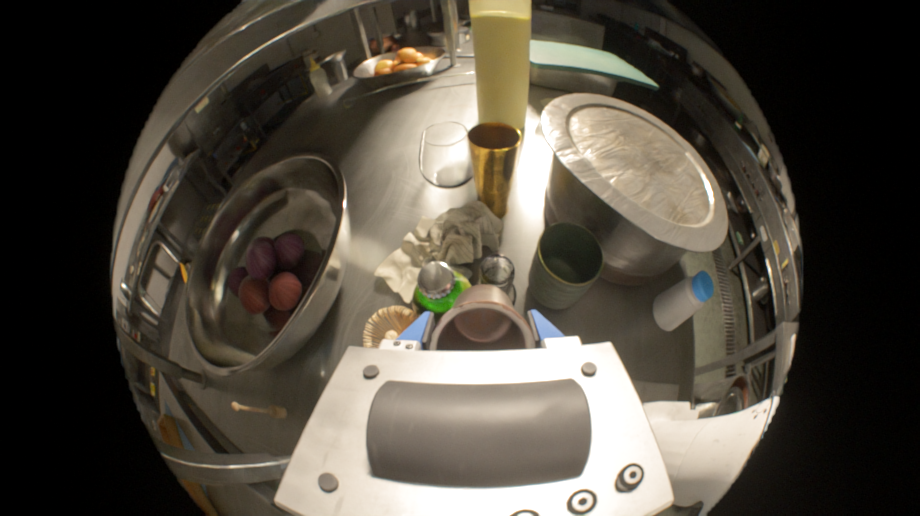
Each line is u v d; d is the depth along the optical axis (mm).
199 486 135
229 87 1407
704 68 1084
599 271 257
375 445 51
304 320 266
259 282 338
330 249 271
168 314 666
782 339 191
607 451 51
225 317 350
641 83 476
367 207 443
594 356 87
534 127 514
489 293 157
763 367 704
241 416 287
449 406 58
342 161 517
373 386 82
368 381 84
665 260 252
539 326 129
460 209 344
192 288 294
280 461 206
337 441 60
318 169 384
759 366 735
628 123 287
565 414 52
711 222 196
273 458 198
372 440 52
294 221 444
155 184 887
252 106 1507
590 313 329
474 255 374
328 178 385
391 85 619
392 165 487
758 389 645
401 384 68
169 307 683
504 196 360
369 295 369
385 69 649
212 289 351
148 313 969
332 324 354
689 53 1219
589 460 50
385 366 91
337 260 304
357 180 479
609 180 233
